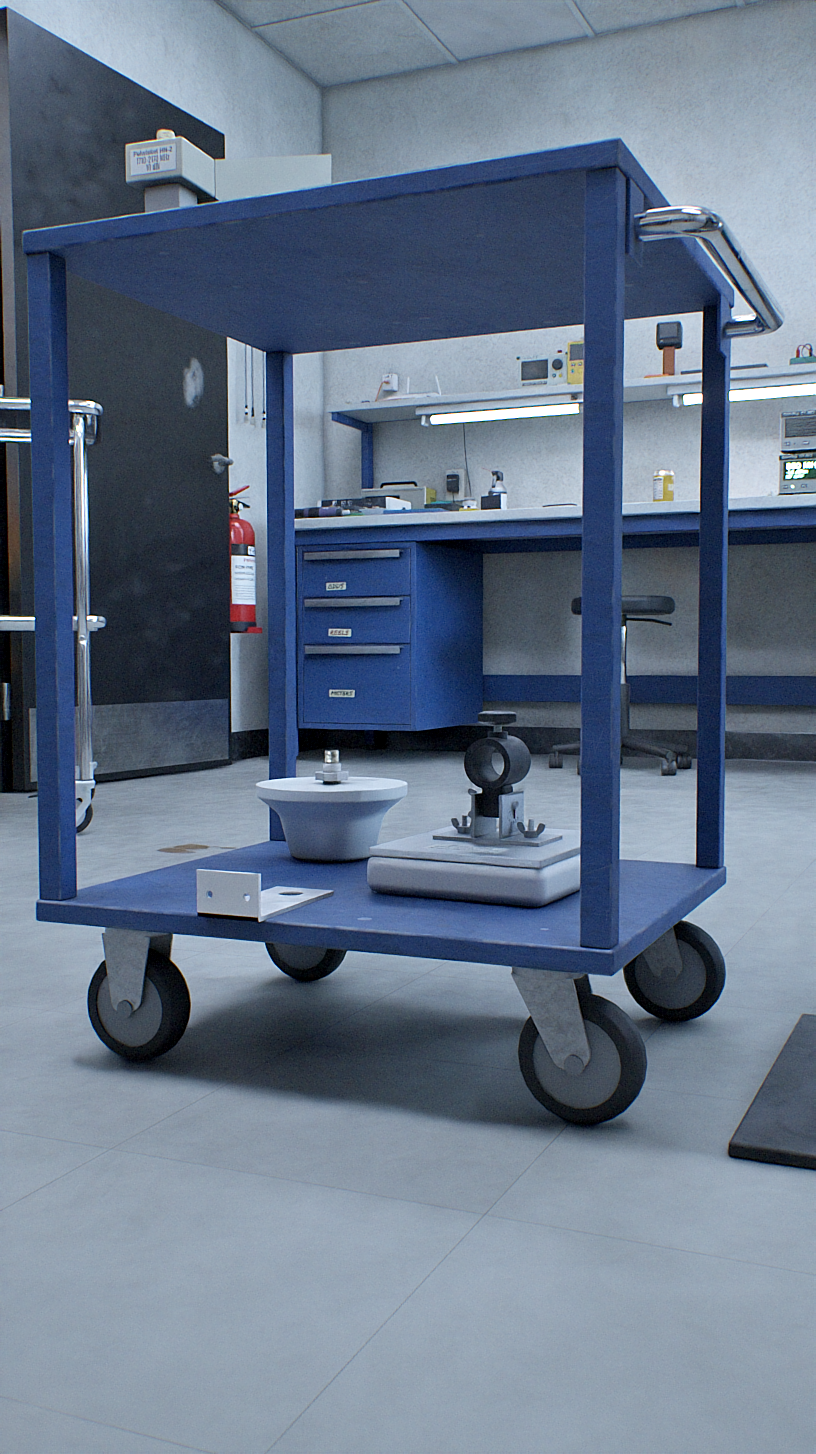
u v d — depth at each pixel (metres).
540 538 4.996
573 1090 1.079
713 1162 1.008
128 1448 0.650
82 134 3.824
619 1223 0.900
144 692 4.118
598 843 1.016
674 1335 0.754
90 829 2.923
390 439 5.285
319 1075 1.214
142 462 4.084
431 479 5.224
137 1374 0.715
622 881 1.323
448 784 3.915
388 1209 0.923
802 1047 1.260
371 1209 0.923
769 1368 0.721
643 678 4.865
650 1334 0.755
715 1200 0.938
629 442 4.905
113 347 3.957
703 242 1.036
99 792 3.706
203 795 3.621
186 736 4.307
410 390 5.240
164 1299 0.797
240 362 4.807
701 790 1.403
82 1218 0.911
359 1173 0.986
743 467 4.747
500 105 5.035
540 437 5.039
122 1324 0.768
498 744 1.270
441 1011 1.430
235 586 4.542
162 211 1.138
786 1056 1.231
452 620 4.807
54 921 1.223
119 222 1.155
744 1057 1.268
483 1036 1.337
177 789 3.784
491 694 5.104
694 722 4.863
